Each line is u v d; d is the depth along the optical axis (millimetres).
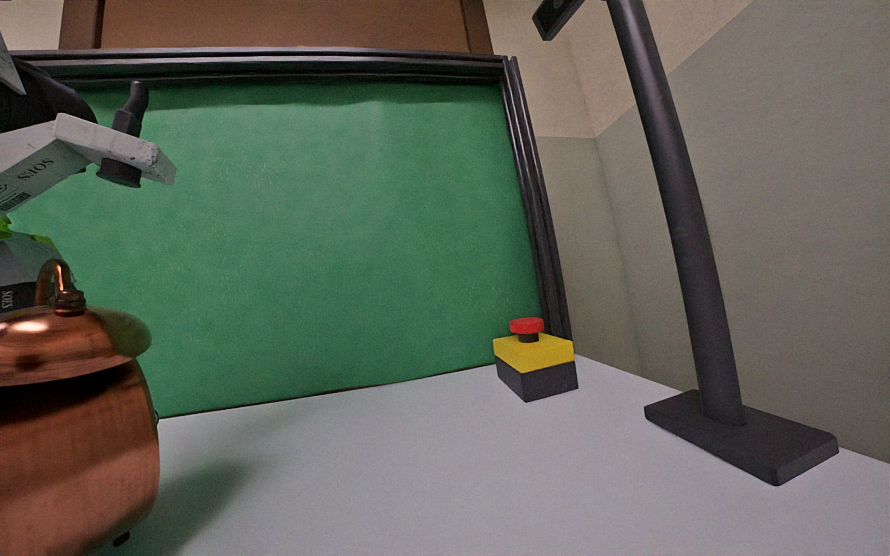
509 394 210
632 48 135
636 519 84
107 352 78
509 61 333
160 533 100
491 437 151
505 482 113
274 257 279
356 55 291
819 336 255
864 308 223
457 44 510
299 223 289
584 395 186
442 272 314
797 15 239
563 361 198
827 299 247
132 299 249
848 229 228
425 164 327
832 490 78
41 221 238
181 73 265
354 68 295
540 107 539
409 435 166
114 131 103
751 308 316
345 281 294
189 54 254
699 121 348
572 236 513
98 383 82
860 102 211
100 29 379
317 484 125
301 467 141
